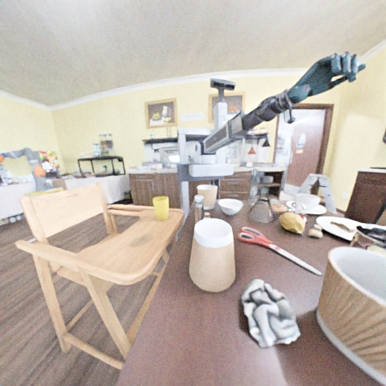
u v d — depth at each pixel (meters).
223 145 0.710
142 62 1.719
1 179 1.849
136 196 2.261
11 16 0.992
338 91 1.844
